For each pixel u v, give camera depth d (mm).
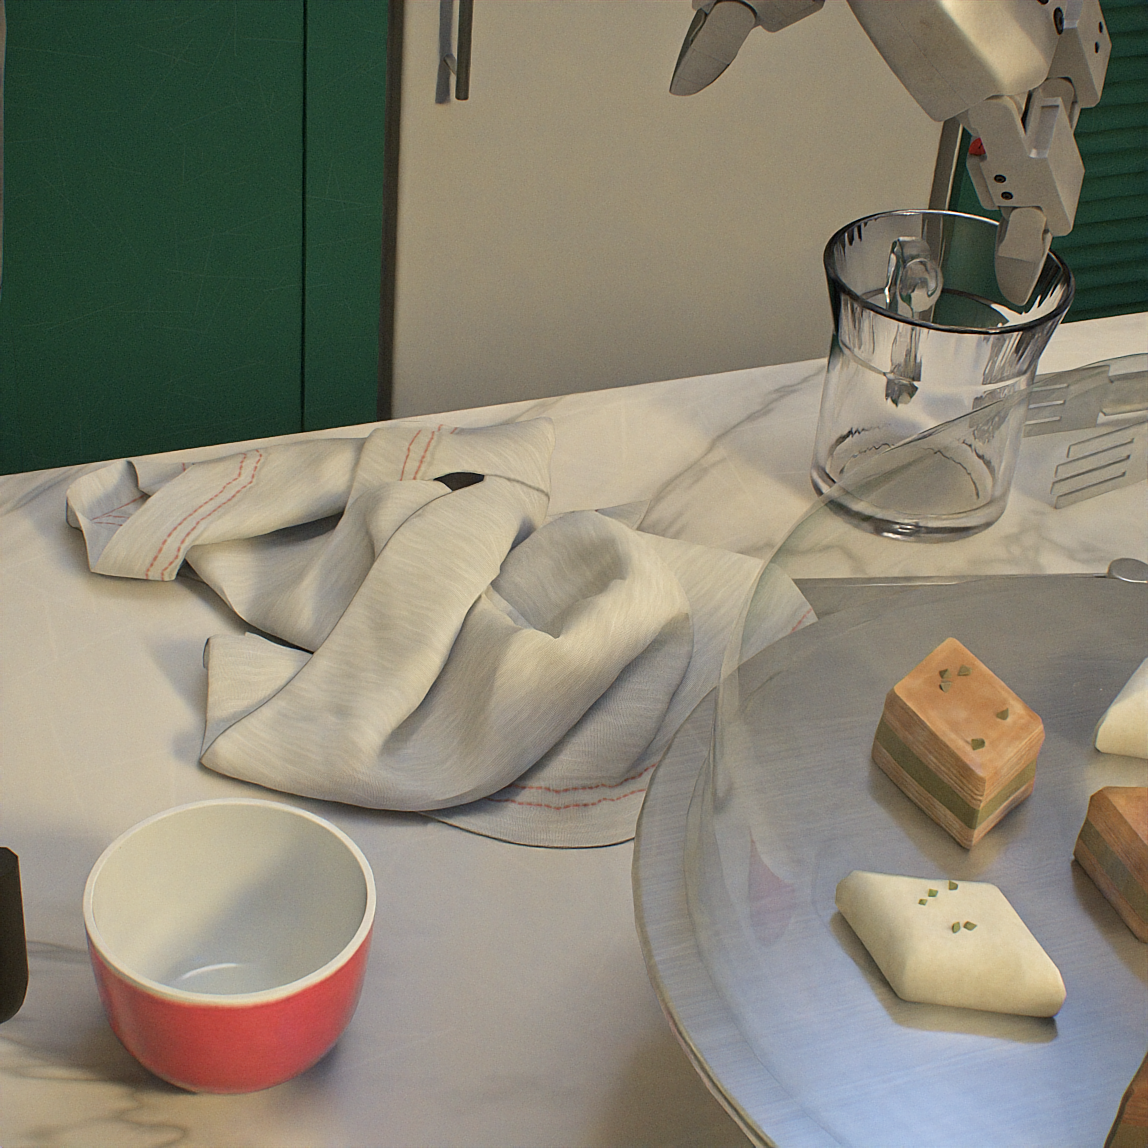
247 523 798
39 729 741
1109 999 553
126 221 2035
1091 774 618
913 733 596
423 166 2116
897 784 607
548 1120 628
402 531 763
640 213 2227
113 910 628
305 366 2176
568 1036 652
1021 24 710
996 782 582
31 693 754
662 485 873
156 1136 615
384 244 2204
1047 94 788
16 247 2013
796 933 564
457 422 898
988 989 542
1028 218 756
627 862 710
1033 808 605
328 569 782
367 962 618
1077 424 921
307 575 779
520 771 716
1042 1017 547
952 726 590
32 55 1920
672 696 740
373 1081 635
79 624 784
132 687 760
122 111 1976
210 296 2107
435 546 759
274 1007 588
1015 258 773
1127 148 2375
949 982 542
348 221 2103
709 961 554
